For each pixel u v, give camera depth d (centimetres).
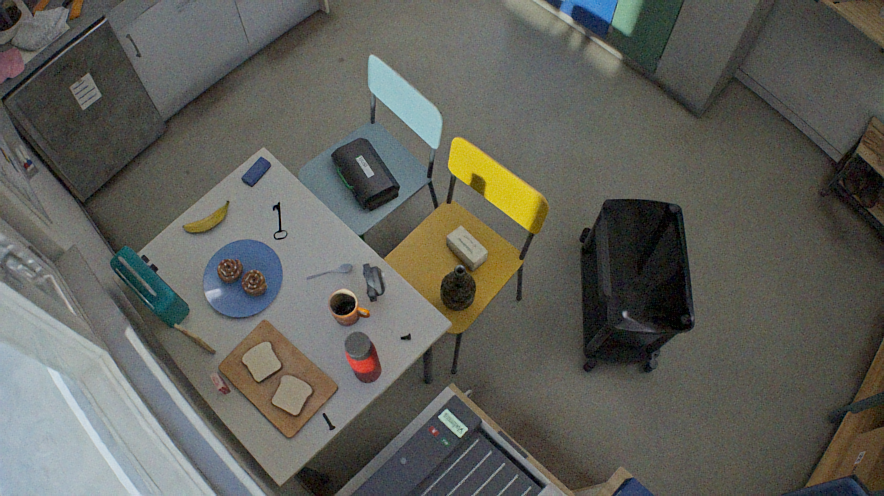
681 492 218.0
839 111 263.2
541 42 314.4
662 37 270.4
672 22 258.9
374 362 152.5
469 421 149.1
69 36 205.2
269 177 194.4
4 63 196.7
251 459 171.0
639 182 277.7
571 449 227.4
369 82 217.9
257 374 164.6
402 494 141.4
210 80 301.1
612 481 154.0
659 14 261.6
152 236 267.0
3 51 201.9
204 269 180.9
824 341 242.6
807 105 278.8
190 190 277.1
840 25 231.0
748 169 281.5
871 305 249.2
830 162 284.5
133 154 278.3
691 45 259.7
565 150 285.0
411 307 175.8
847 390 232.0
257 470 164.3
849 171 258.6
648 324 201.9
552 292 255.1
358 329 173.1
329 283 179.0
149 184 278.9
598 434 229.6
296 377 164.4
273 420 160.3
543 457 226.3
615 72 306.1
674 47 268.9
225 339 171.6
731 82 305.6
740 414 230.5
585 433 229.9
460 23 320.1
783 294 253.0
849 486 134.0
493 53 310.7
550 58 309.5
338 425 161.5
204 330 172.7
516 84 301.8
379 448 228.4
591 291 246.8
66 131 235.0
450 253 212.8
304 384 163.6
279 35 317.3
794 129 293.2
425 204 272.9
